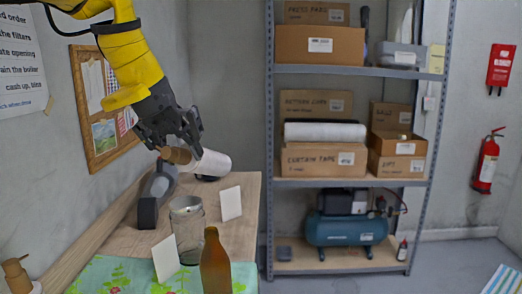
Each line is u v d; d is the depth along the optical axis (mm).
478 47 1752
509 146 2026
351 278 1965
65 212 677
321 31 1404
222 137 2022
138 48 411
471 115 1940
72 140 704
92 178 807
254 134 2015
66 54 650
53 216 629
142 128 531
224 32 1757
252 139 2028
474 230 2315
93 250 774
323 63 1467
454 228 2311
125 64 412
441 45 1758
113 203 916
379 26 1730
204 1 1677
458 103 1910
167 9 1350
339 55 1449
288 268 1926
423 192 2180
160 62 1324
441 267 2011
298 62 1469
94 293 628
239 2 1684
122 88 429
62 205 665
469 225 2303
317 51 1444
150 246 822
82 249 720
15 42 498
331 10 1600
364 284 1902
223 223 950
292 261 1995
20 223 524
